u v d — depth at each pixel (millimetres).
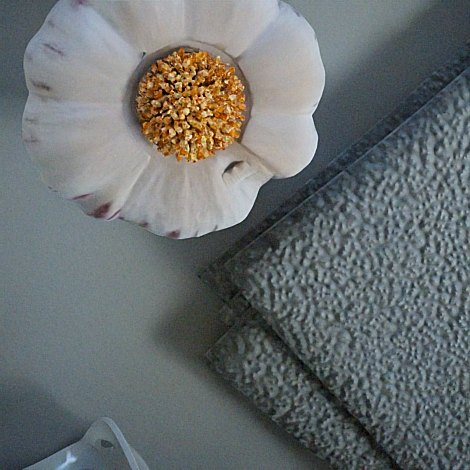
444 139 222
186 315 233
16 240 219
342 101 228
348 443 241
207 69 165
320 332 227
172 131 162
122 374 234
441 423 243
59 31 165
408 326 233
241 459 247
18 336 225
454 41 231
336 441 241
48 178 172
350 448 242
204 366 238
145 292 230
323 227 221
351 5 223
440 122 220
